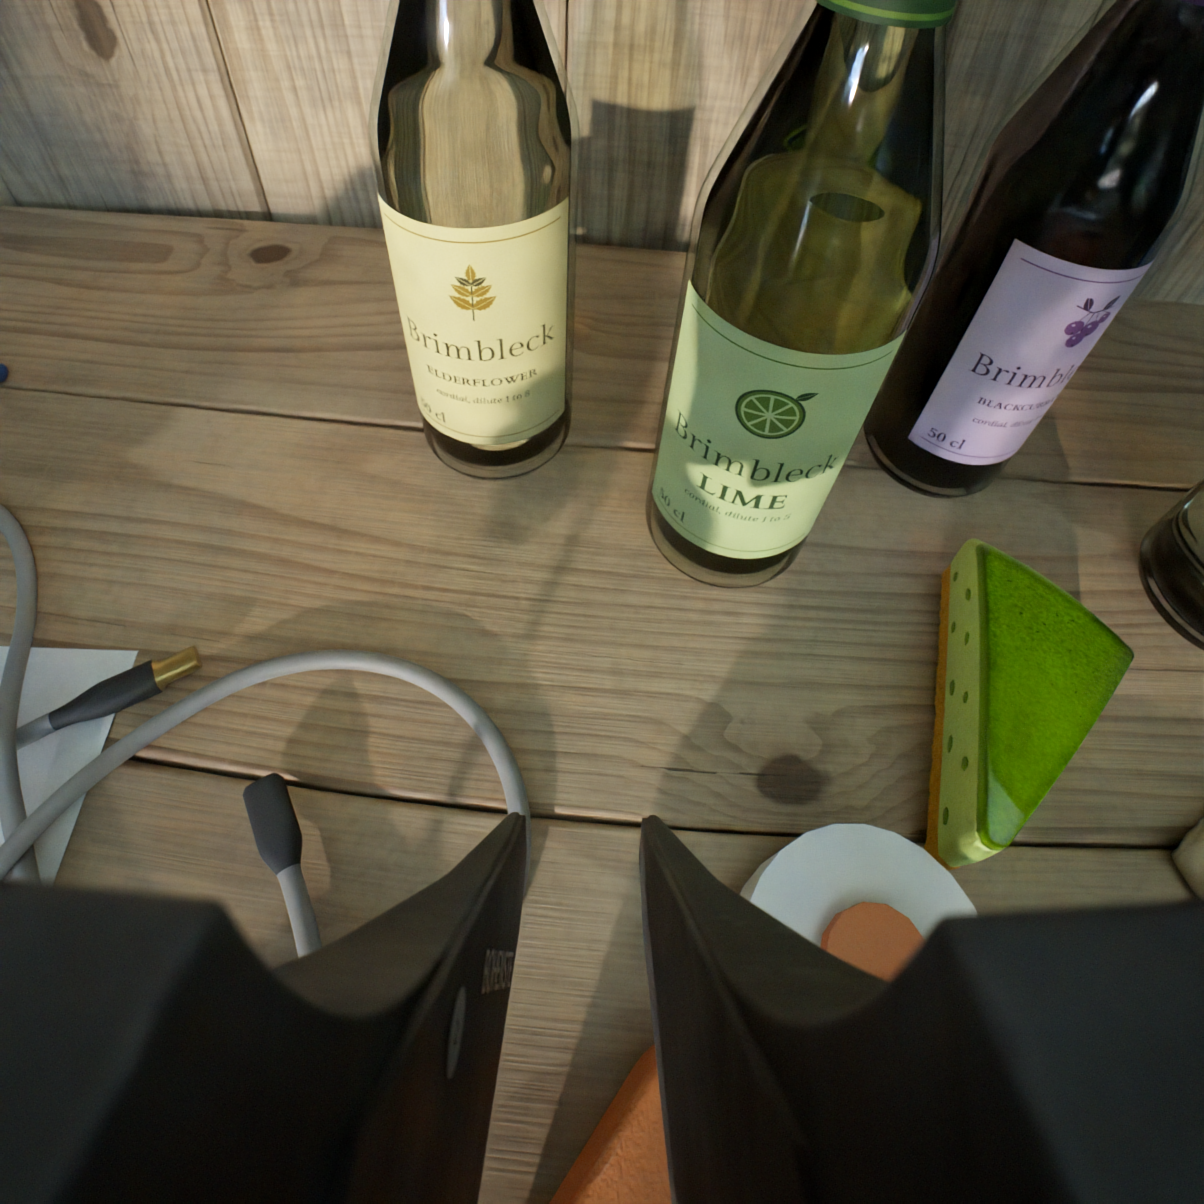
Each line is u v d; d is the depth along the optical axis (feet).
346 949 0.205
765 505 0.734
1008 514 0.984
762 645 0.838
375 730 0.747
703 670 0.814
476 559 0.904
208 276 1.274
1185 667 0.825
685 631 0.848
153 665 0.749
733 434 0.673
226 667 0.783
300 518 0.930
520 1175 0.504
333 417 1.059
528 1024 0.574
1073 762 0.745
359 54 1.200
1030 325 0.754
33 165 1.402
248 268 1.295
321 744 0.733
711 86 1.200
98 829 0.656
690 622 0.856
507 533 0.933
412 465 1.002
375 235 1.381
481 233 0.682
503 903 0.304
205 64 1.226
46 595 0.826
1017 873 0.667
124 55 1.220
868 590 0.894
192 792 0.688
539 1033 0.570
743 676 0.810
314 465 0.992
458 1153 0.219
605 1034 0.572
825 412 0.631
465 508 0.957
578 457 1.027
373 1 1.133
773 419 0.640
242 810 0.681
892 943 0.538
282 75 1.235
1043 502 1.000
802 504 0.747
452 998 0.206
